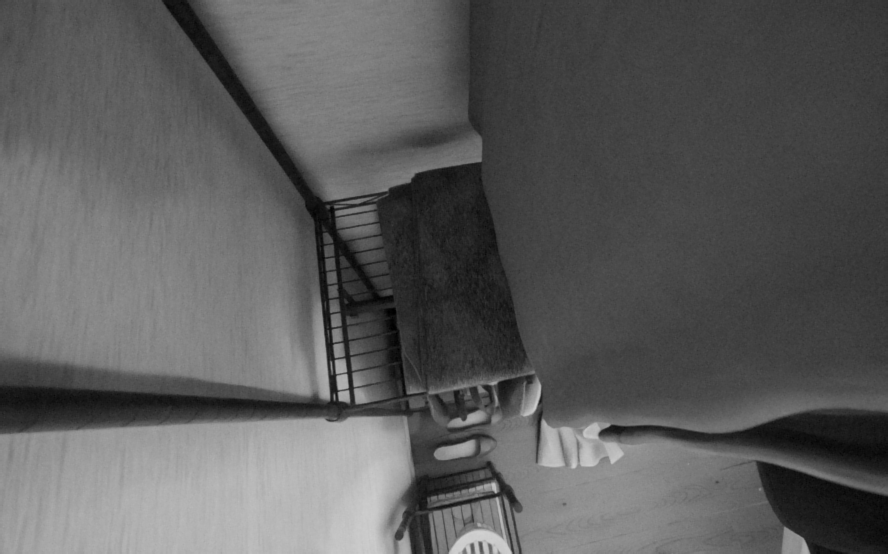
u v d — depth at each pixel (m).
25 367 0.199
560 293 0.311
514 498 0.879
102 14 0.299
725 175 0.127
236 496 0.353
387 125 0.647
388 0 0.456
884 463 0.140
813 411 0.182
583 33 0.192
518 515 1.490
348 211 0.872
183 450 0.297
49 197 0.228
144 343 0.278
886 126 0.085
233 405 0.302
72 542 0.206
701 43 0.125
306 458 0.524
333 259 0.884
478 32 0.455
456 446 1.498
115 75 0.300
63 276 0.227
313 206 0.672
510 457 1.554
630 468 1.544
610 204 0.202
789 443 0.179
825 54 0.089
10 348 0.194
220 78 0.414
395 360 1.594
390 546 0.919
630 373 0.228
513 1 0.291
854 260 0.101
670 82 0.143
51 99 0.242
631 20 0.156
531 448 1.565
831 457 0.158
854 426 0.164
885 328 0.090
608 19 0.170
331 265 0.855
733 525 1.485
